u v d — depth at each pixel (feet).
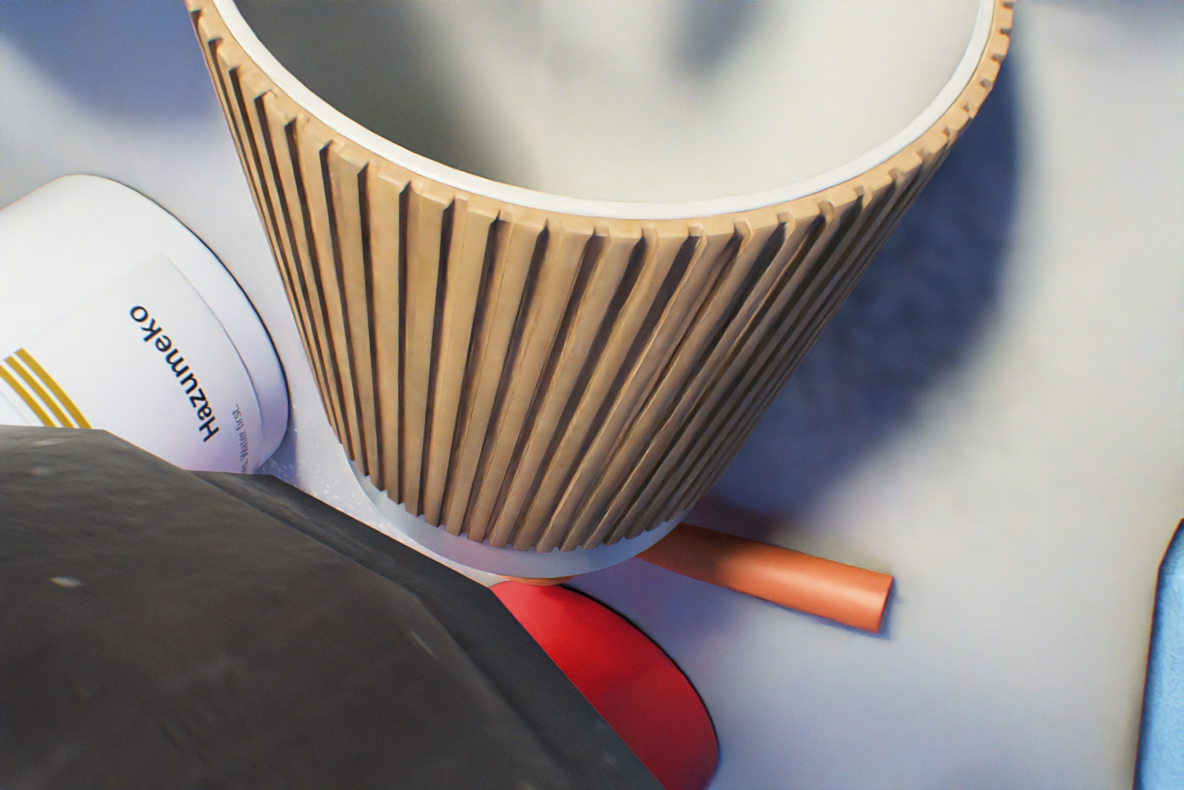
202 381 1.165
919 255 0.799
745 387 0.632
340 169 0.494
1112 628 0.880
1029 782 1.009
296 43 0.688
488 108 0.833
